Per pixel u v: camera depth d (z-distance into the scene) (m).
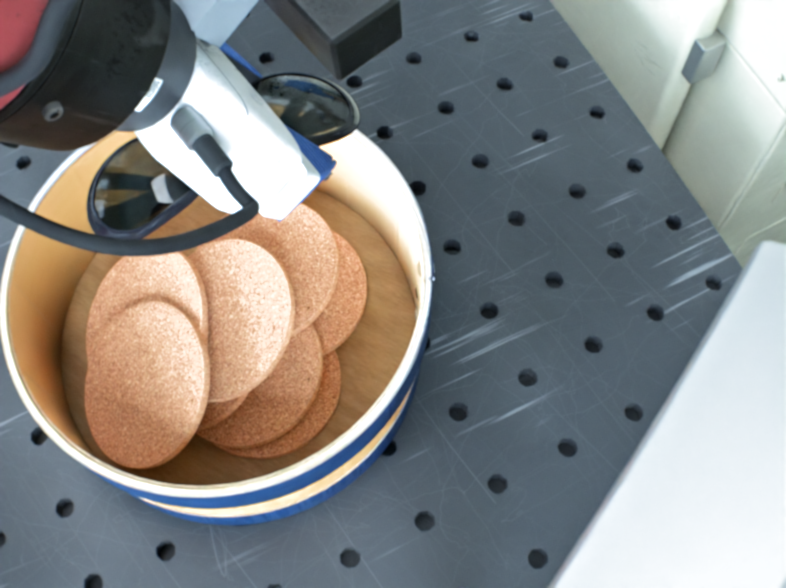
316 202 0.636
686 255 0.631
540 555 0.560
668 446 0.105
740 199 0.849
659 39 0.788
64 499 0.563
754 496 0.095
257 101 0.341
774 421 0.100
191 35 0.321
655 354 0.601
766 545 0.091
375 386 0.582
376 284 0.611
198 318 0.532
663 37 0.781
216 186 0.336
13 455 0.572
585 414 0.585
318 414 0.569
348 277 0.599
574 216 0.643
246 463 0.562
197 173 0.333
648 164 0.661
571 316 0.612
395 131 0.671
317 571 0.545
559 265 0.627
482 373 0.596
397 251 0.611
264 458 0.561
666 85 0.814
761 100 0.743
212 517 0.532
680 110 0.871
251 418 0.553
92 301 0.606
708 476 0.099
